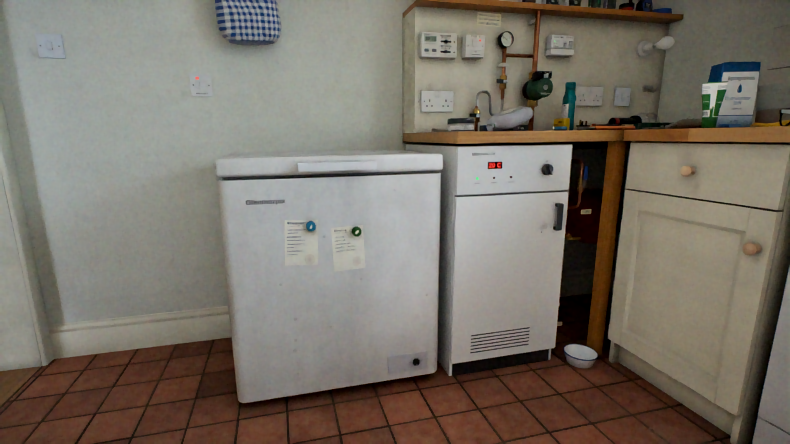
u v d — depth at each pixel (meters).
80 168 1.614
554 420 1.315
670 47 1.797
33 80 1.519
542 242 1.512
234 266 1.249
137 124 1.632
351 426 1.299
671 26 1.925
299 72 1.741
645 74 1.958
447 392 1.465
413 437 1.248
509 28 1.745
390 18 1.787
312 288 1.325
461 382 1.526
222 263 1.826
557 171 1.465
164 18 1.580
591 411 1.355
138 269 1.744
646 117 1.872
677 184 1.298
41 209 1.610
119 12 1.541
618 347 1.630
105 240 1.690
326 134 1.822
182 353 1.752
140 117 1.629
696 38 1.815
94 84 1.568
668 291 1.362
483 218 1.430
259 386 1.350
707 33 1.768
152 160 1.672
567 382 1.516
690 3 1.831
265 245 1.259
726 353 1.185
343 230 1.310
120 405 1.415
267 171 1.212
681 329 1.325
